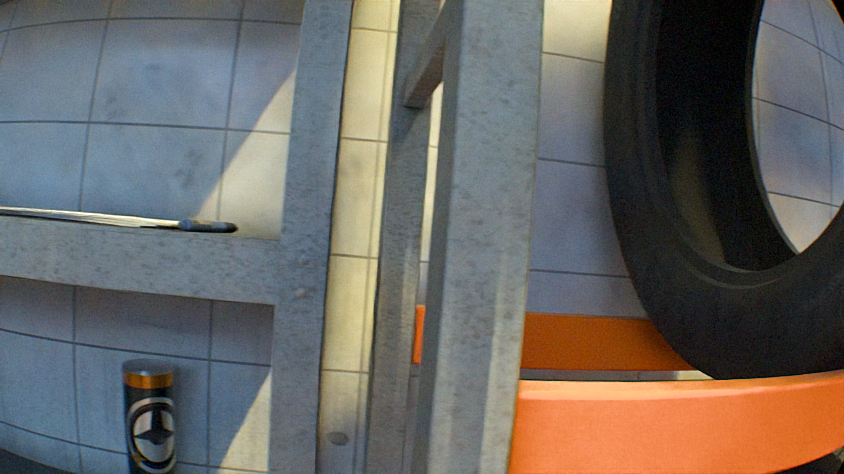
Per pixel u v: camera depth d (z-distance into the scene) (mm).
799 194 920
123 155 789
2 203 764
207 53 801
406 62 642
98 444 786
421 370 324
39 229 410
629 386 322
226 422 810
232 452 811
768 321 443
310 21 431
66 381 780
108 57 783
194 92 800
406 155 643
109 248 418
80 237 415
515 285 288
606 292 874
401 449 646
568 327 677
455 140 285
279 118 815
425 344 318
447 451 285
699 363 549
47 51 769
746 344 470
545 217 861
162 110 795
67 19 772
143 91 791
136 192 792
